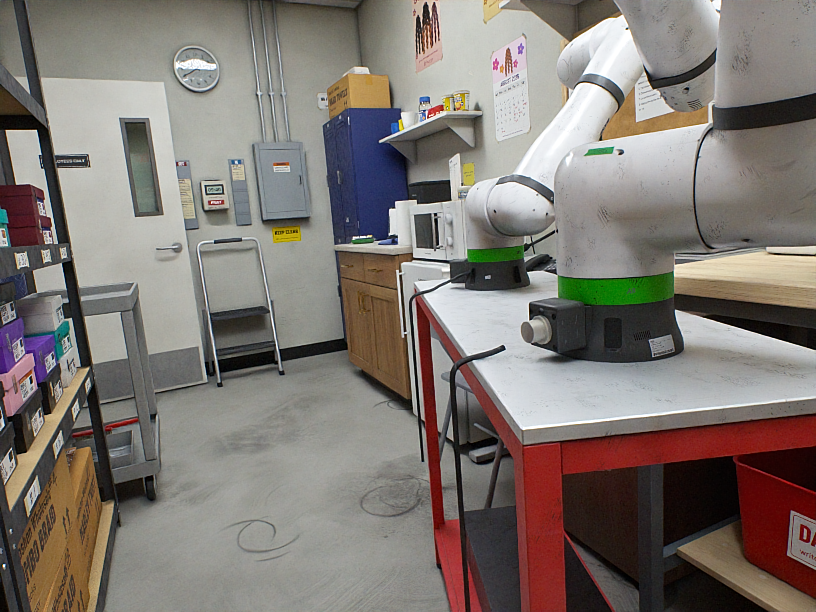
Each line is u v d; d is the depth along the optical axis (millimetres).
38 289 3283
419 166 3593
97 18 3502
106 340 3484
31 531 1070
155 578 1681
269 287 4166
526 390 538
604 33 1112
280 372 3857
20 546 1001
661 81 764
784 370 536
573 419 456
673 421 457
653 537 1239
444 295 1207
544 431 449
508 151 2680
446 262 2425
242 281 4077
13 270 1128
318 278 4321
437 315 990
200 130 3835
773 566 1150
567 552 1255
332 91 3872
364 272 3169
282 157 4003
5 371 1127
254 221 4063
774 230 496
